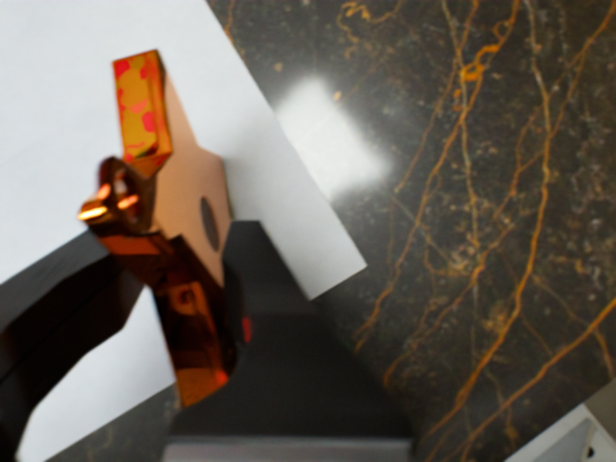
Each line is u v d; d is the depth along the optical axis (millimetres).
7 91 219
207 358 137
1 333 110
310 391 95
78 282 131
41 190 213
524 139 201
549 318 194
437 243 200
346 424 88
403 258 200
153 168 124
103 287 138
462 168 201
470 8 207
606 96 200
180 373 137
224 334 145
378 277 200
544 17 205
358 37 210
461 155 202
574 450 436
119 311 146
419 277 199
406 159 203
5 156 216
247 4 214
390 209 202
